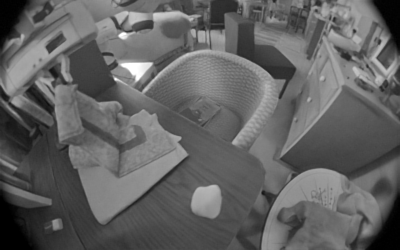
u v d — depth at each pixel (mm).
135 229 171
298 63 1897
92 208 176
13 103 226
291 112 1245
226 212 186
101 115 207
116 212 176
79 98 173
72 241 137
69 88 149
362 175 437
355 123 395
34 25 79
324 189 387
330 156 606
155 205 198
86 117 193
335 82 438
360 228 205
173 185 219
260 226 688
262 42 2434
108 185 209
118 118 285
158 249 152
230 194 204
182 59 683
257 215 737
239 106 721
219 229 170
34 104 402
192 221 181
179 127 295
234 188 210
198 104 741
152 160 237
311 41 1742
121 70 691
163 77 654
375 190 297
